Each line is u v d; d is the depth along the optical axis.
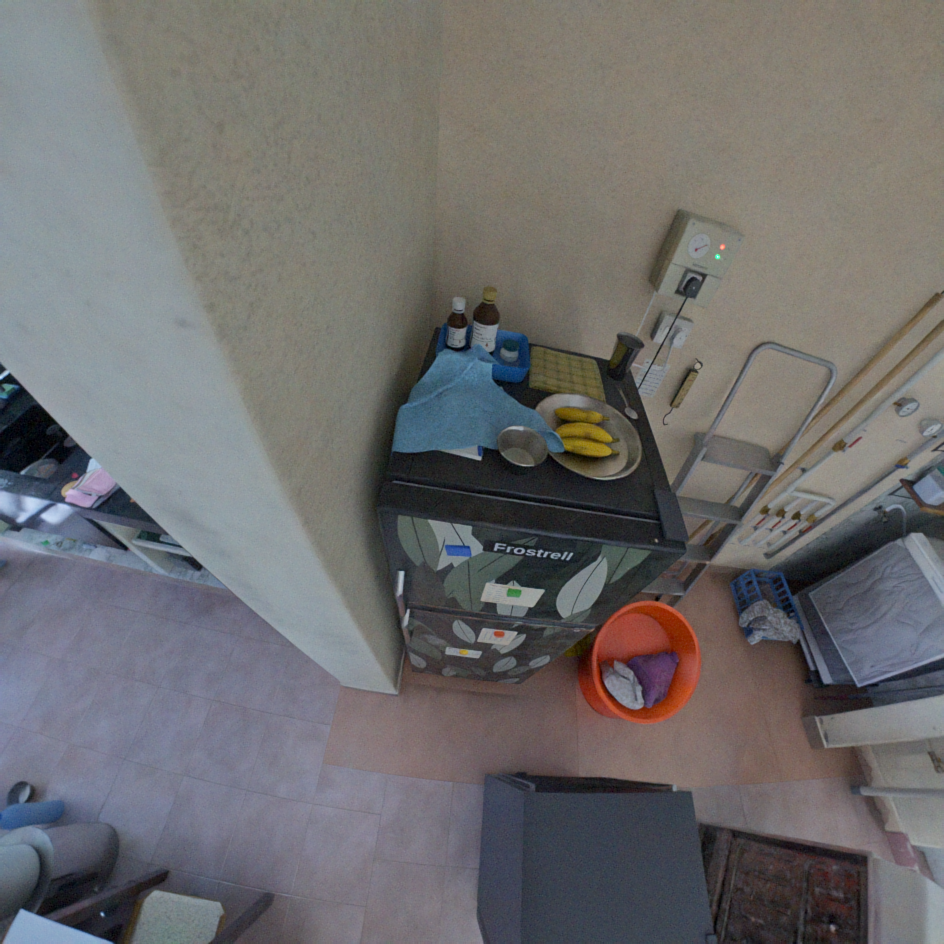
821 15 0.499
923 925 0.585
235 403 0.260
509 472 0.604
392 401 0.783
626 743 1.600
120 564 1.613
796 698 1.819
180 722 1.352
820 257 0.838
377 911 1.103
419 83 0.524
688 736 1.645
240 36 0.167
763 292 0.939
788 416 1.273
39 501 1.109
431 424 0.640
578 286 1.005
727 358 1.123
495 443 0.636
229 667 1.534
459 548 0.587
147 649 1.496
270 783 1.294
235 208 0.205
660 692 1.475
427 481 0.575
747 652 1.970
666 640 1.654
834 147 0.654
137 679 1.411
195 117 0.156
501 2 0.556
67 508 1.126
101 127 0.124
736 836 1.175
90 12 0.097
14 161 0.130
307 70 0.237
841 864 0.790
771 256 0.861
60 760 1.158
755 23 0.529
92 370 0.238
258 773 1.306
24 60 0.102
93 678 1.367
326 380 0.413
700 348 1.110
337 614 0.660
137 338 0.215
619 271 0.957
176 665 1.486
